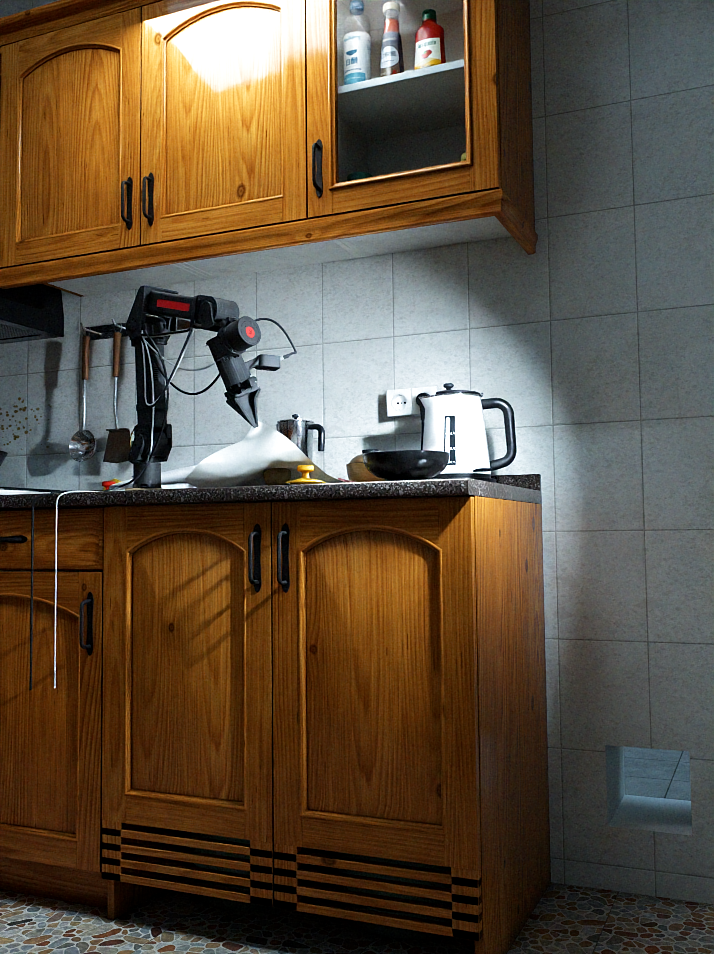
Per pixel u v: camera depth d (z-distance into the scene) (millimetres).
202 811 1885
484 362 2305
